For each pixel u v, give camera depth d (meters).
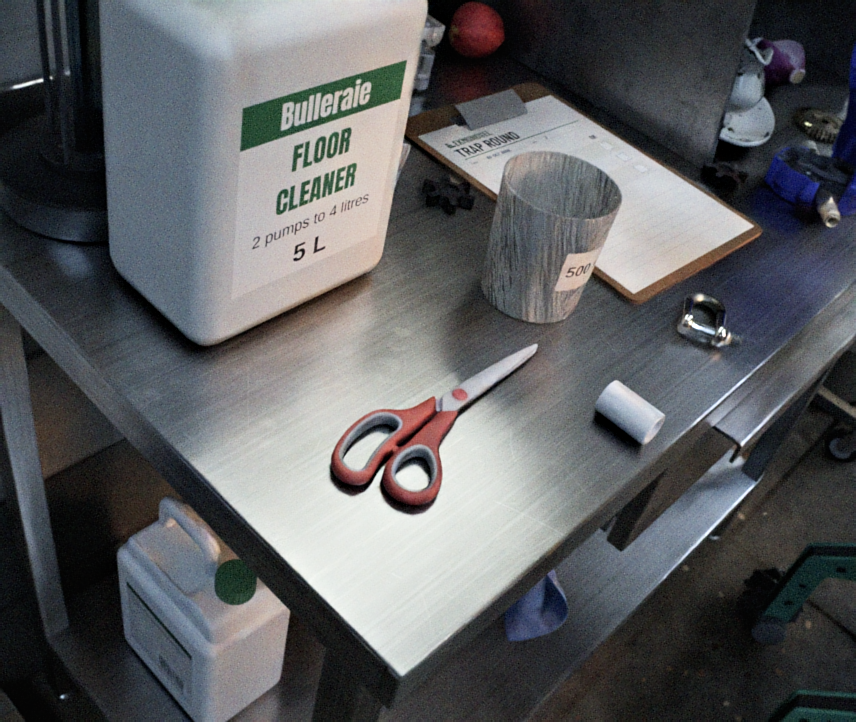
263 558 0.592
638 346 0.782
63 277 0.719
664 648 1.631
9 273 0.712
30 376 1.033
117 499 1.291
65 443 1.142
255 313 0.690
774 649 1.667
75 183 0.749
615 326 0.796
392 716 1.245
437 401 0.686
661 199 0.954
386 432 0.663
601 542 1.523
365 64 0.615
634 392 0.740
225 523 0.611
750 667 1.631
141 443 0.657
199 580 1.074
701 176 1.014
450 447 0.663
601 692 1.548
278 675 1.224
